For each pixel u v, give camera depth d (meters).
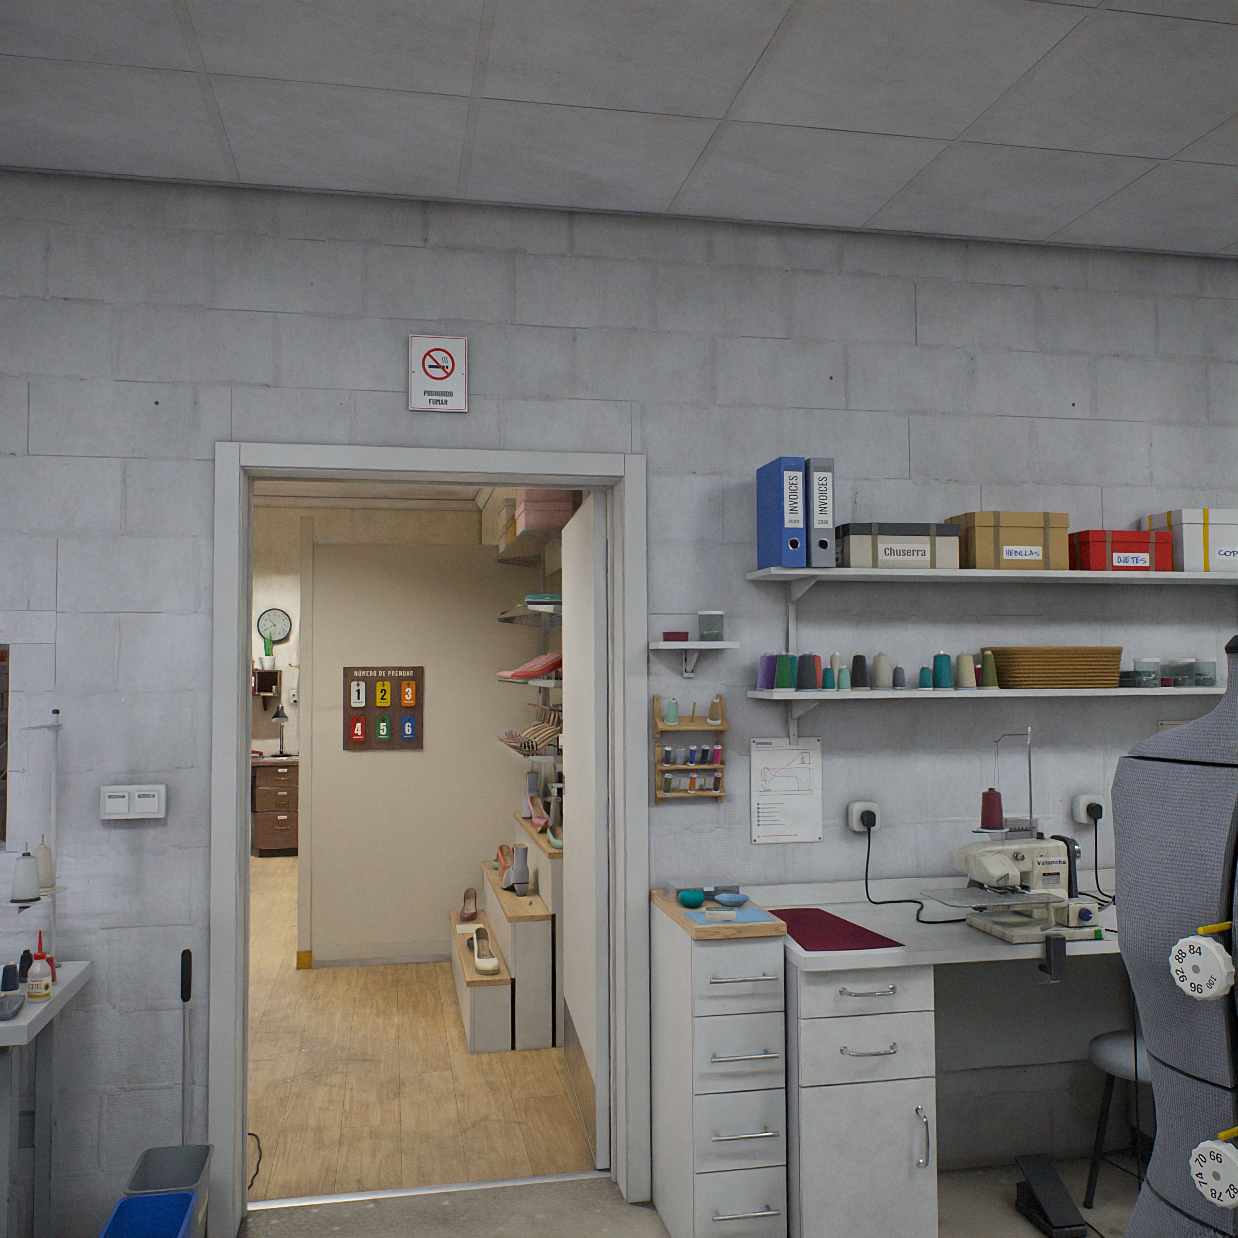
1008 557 3.344
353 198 3.246
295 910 7.230
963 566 3.397
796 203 3.323
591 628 3.601
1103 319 3.693
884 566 3.265
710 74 2.596
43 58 2.511
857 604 3.486
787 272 3.491
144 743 3.074
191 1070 3.059
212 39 2.440
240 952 3.145
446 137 2.898
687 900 3.058
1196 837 1.006
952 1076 3.479
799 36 2.442
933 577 3.347
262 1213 3.212
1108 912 3.263
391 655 5.989
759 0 2.309
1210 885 0.983
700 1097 2.837
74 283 3.091
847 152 2.995
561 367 3.341
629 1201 3.259
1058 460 3.640
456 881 6.002
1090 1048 3.202
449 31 2.414
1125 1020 3.564
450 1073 4.309
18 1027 2.446
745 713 3.402
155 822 3.071
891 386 3.540
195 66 2.547
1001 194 3.267
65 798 3.030
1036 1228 3.101
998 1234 3.069
